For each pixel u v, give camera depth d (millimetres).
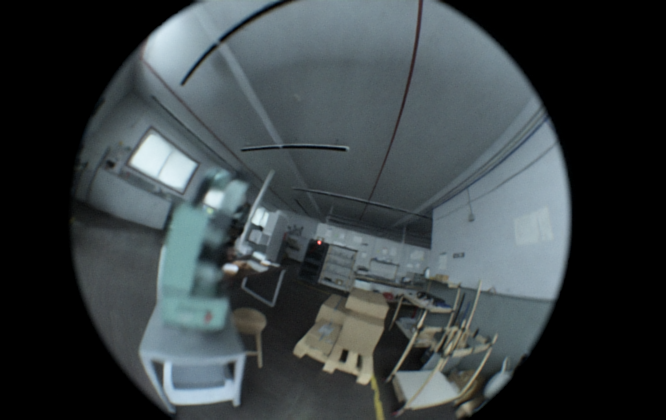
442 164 1292
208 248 349
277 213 4119
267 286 2276
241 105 1166
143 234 1092
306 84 948
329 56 594
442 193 1731
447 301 1018
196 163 2823
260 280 2436
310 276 3920
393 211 3469
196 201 280
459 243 1175
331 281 3631
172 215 2407
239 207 758
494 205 631
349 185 2950
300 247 7377
